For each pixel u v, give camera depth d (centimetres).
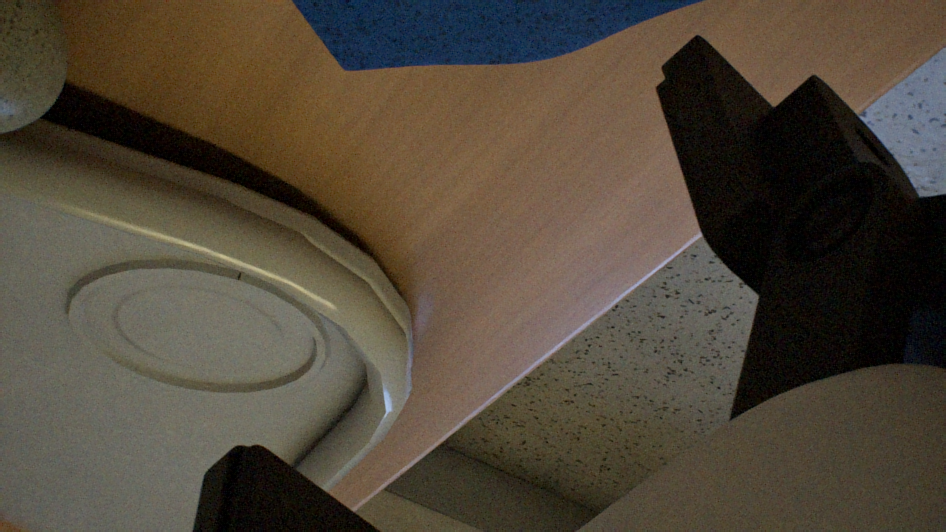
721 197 14.1
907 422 9.7
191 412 55.3
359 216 46.8
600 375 204.4
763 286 13.1
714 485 10.6
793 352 12.2
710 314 188.3
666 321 191.3
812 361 11.9
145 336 50.8
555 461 225.9
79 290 48.1
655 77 39.4
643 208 43.9
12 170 41.5
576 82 40.1
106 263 47.1
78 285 48.1
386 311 47.8
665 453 217.8
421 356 52.7
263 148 44.9
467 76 40.7
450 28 35.4
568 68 39.8
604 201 43.9
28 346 52.0
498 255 47.0
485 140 42.7
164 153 46.1
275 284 44.6
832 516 9.4
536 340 50.5
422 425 56.6
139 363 52.4
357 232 47.5
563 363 203.7
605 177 43.1
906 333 12.1
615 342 197.3
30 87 38.2
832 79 38.3
